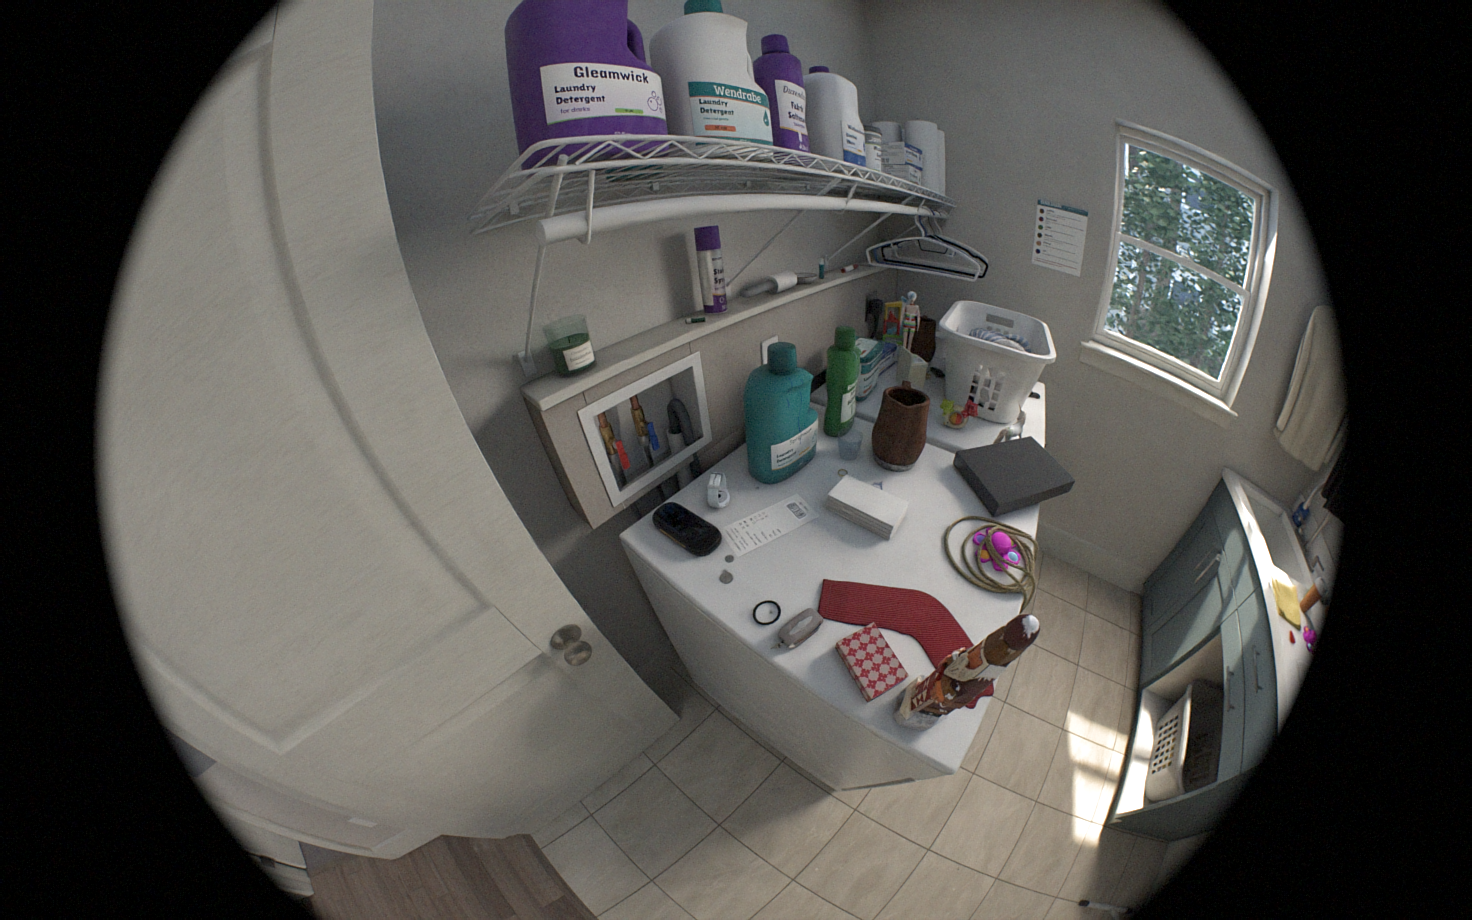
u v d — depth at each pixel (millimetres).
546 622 539
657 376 694
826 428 917
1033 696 916
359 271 211
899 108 1002
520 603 488
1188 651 450
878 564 593
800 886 574
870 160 652
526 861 610
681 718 1158
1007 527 593
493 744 510
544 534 732
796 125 474
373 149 164
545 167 268
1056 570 1353
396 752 330
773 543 665
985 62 634
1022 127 720
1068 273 909
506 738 535
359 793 249
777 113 451
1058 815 468
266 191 97
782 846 712
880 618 504
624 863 666
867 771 494
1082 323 953
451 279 433
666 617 840
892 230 1373
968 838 562
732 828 786
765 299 868
